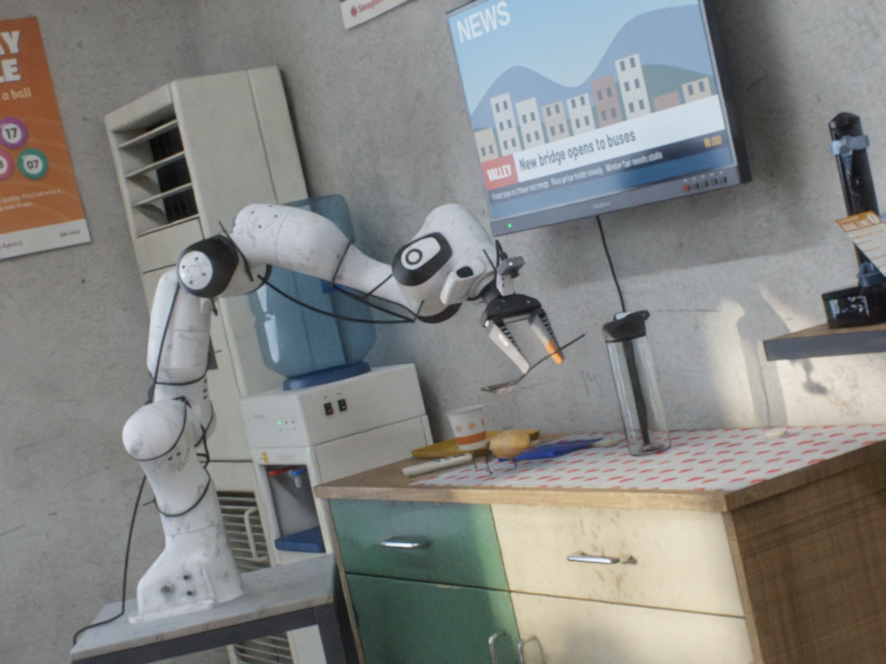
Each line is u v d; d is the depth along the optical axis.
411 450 3.856
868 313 2.284
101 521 4.378
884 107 2.602
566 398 3.481
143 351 4.465
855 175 2.377
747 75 2.837
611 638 2.751
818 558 2.507
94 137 4.436
